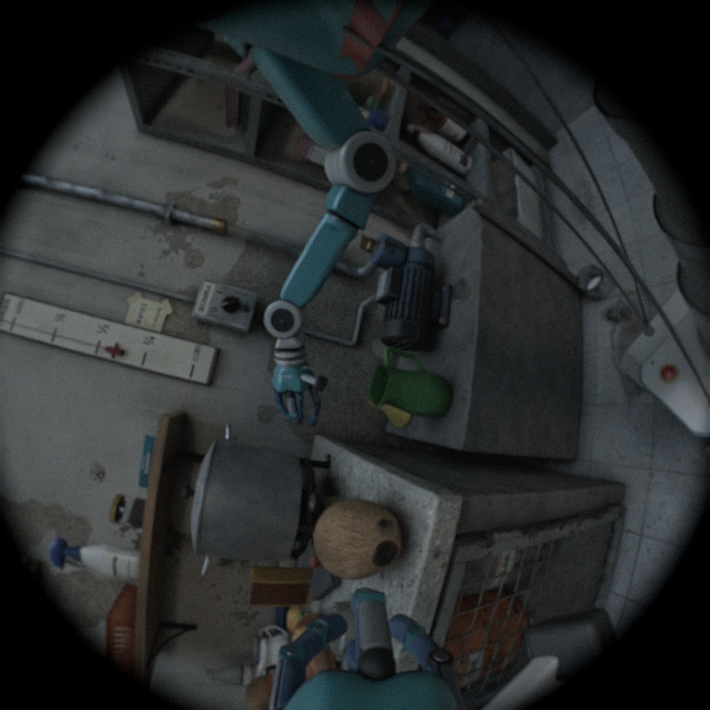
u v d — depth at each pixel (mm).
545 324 777
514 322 708
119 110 645
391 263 747
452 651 573
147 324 676
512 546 364
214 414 734
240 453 494
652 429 610
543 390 742
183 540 659
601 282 781
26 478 502
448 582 313
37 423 532
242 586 703
